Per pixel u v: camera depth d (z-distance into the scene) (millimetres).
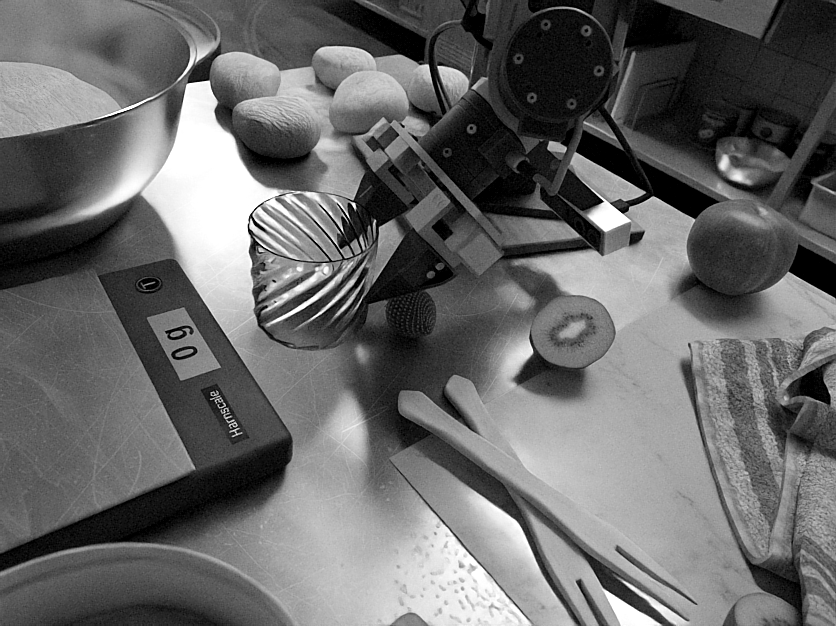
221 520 341
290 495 358
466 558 342
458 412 421
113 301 417
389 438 397
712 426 432
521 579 336
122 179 449
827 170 2604
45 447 321
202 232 537
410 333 449
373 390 426
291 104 638
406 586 327
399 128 477
